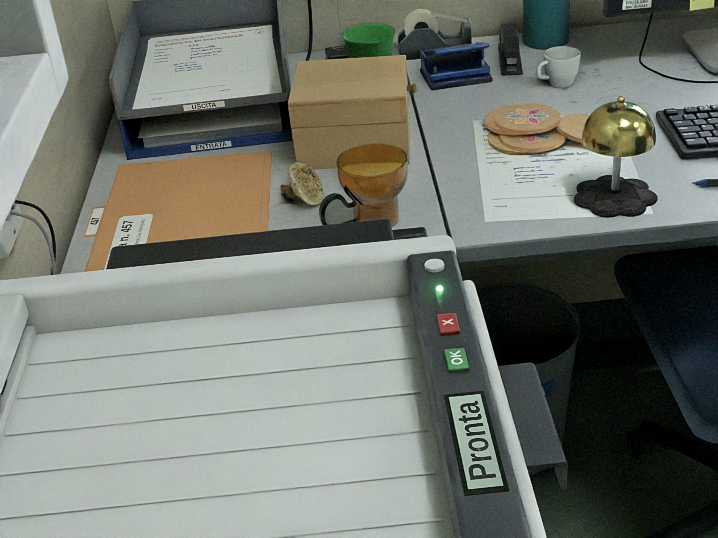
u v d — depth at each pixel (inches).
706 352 57.79
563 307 74.74
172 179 56.98
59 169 53.58
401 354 29.49
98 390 29.15
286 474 25.78
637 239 49.41
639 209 50.12
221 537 24.20
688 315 60.59
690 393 55.85
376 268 31.35
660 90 61.98
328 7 71.16
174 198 55.10
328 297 31.82
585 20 72.92
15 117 7.93
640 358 86.12
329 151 56.22
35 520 25.14
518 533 21.56
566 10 67.78
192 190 55.70
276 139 60.00
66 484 26.11
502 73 65.63
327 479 25.52
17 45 9.01
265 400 28.26
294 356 29.81
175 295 31.40
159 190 56.00
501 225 50.35
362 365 29.21
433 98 63.63
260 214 52.90
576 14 72.63
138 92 61.15
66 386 29.48
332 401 27.92
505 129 57.12
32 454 27.16
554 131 57.34
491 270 84.15
